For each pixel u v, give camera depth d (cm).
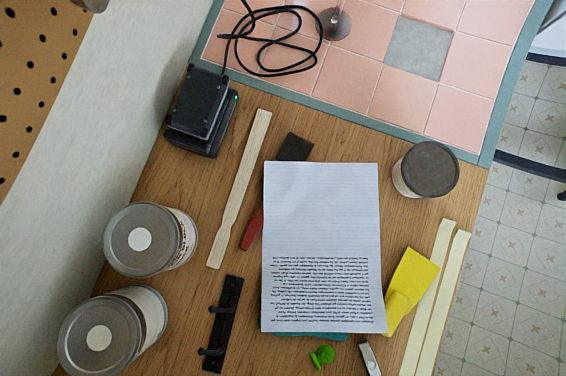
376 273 59.9
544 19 71.3
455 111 64.1
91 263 55.7
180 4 54.7
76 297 54.9
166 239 48.1
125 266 47.4
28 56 29.3
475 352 144.7
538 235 151.6
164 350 57.8
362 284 59.5
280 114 63.6
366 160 62.6
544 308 147.6
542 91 160.4
